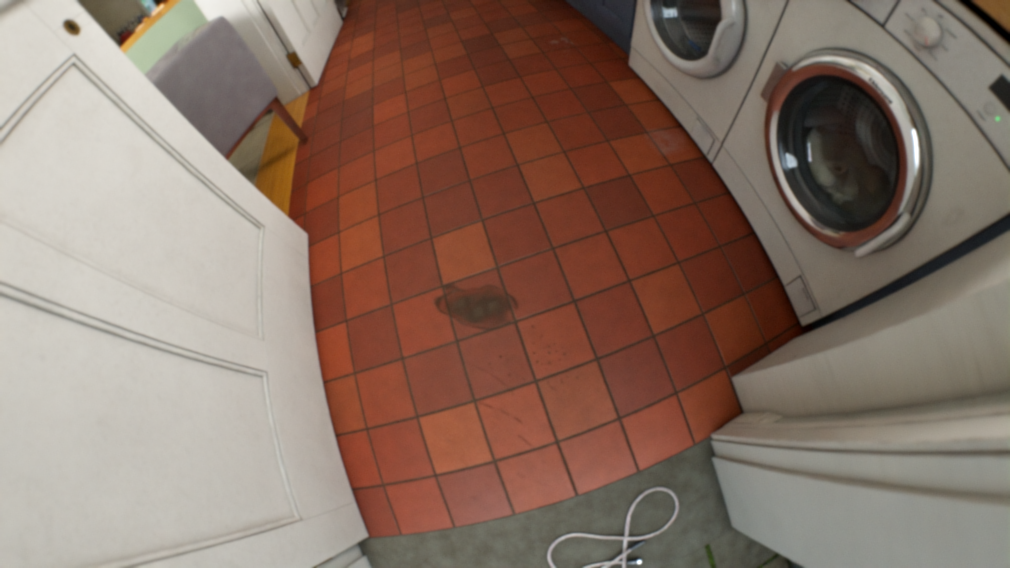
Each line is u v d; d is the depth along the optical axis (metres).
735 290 0.843
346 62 1.448
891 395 0.269
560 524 0.664
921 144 0.263
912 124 0.264
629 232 0.927
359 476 0.726
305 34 1.234
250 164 1.221
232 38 0.623
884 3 0.213
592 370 0.801
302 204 1.068
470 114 1.149
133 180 0.297
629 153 1.032
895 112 0.285
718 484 0.659
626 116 1.098
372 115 1.213
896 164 0.334
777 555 0.547
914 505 0.139
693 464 0.689
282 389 0.628
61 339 0.137
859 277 0.520
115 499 0.140
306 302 0.880
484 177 1.028
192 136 0.461
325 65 1.481
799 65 0.448
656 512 0.653
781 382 0.550
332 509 0.587
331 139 1.186
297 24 1.138
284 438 0.559
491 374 0.814
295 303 0.817
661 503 0.661
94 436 0.148
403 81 1.284
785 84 0.512
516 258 0.920
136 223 0.305
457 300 0.888
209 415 0.385
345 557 0.569
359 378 0.825
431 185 1.034
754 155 0.767
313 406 0.725
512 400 0.787
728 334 0.801
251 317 0.614
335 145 1.167
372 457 0.745
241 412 0.473
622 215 0.948
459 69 1.274
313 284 0.940
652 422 0.742
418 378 0.819
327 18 1.469
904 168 0.309
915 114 0.256
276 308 0.716
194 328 0.410
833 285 0.613
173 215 0.406
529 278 0.897
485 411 0.781
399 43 1.452
